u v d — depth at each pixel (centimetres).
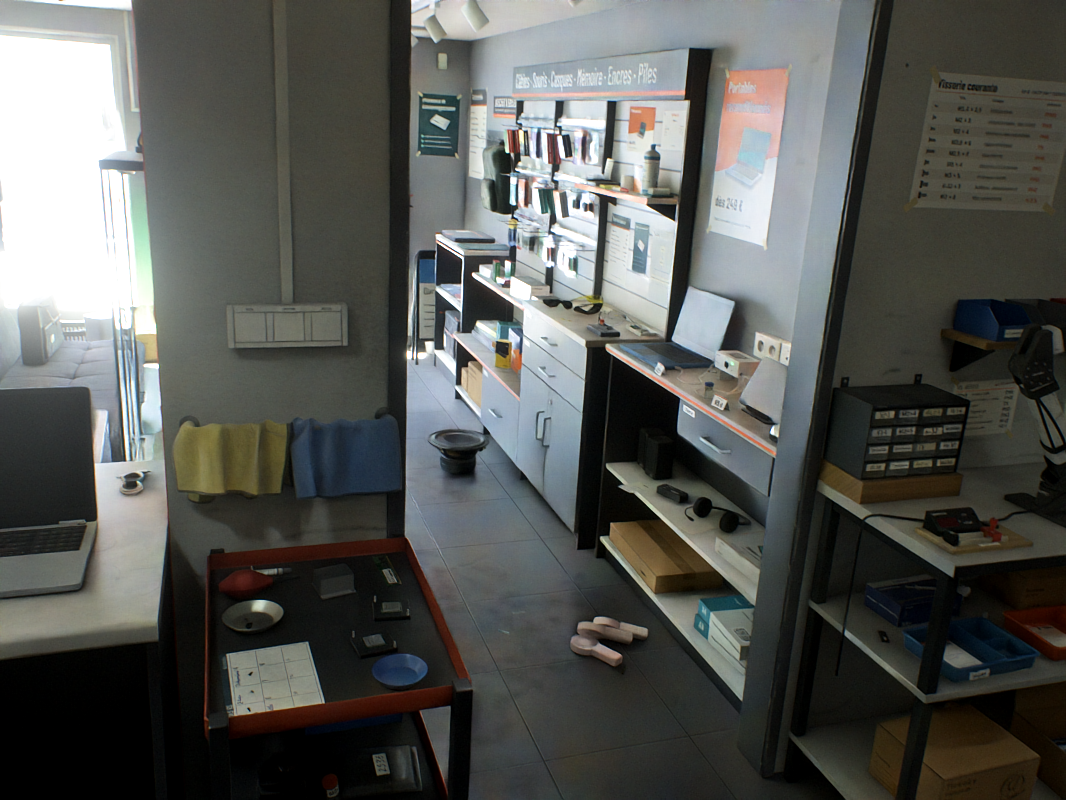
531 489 448.6
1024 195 228.3
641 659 311.6
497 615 333.8
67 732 207.7
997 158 222.6
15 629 147.0
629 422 367.1
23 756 206.3
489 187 559.8
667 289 377.2
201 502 184.6
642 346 348.1
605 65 411.0
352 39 171.4
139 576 164.8
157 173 168.0
